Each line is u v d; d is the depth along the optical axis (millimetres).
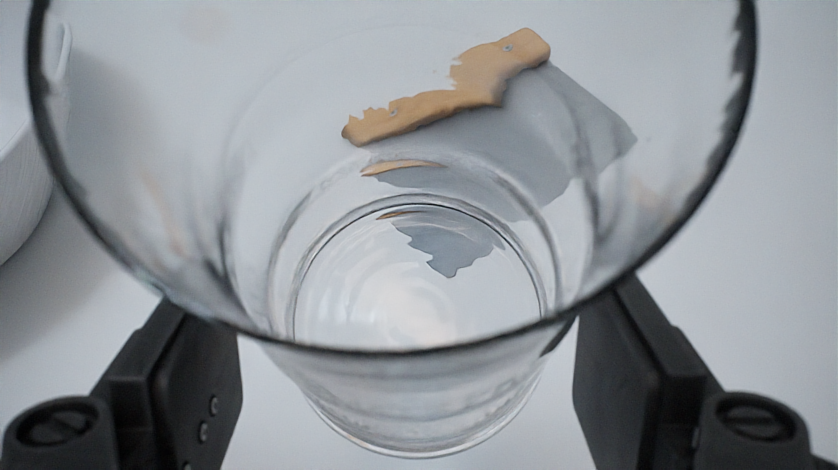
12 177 336
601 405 118
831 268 405
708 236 417
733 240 415
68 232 414
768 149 454
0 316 383
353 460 342
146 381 93
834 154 452
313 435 349
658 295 394
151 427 96
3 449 83
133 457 91
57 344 374
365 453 344
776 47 507
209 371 116
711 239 415
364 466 341
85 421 92
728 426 90
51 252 406
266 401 358
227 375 127
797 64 498
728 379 367
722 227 420
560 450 346
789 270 404
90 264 402
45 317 383
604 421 117
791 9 531
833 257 409
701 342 379
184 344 103
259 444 346
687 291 396
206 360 114
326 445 346
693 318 387
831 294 396
